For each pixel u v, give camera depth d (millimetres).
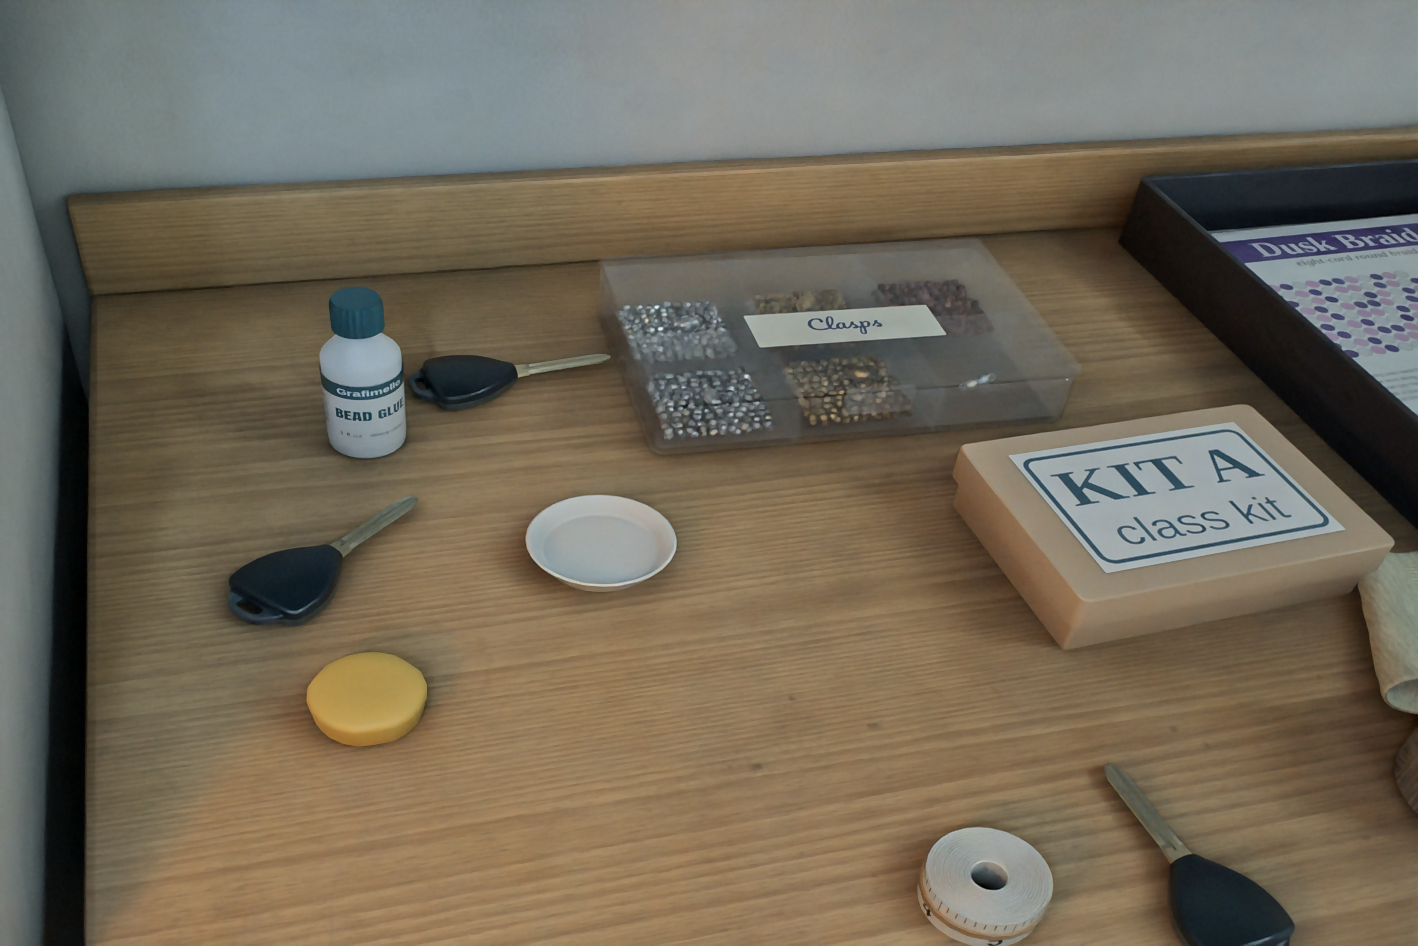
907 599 609
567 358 716
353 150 728
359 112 714
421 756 523
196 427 658
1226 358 778
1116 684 581
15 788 469
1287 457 651
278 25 671
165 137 696
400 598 584
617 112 752
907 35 764
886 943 479
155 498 618
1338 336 783
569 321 752
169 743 518
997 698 569
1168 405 739
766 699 559
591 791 517
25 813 478
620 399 702
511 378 697
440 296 760
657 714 548
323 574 577
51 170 693
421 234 756
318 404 679
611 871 492
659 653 573
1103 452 641
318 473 640
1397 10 839
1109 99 831
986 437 704
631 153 772
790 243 825
